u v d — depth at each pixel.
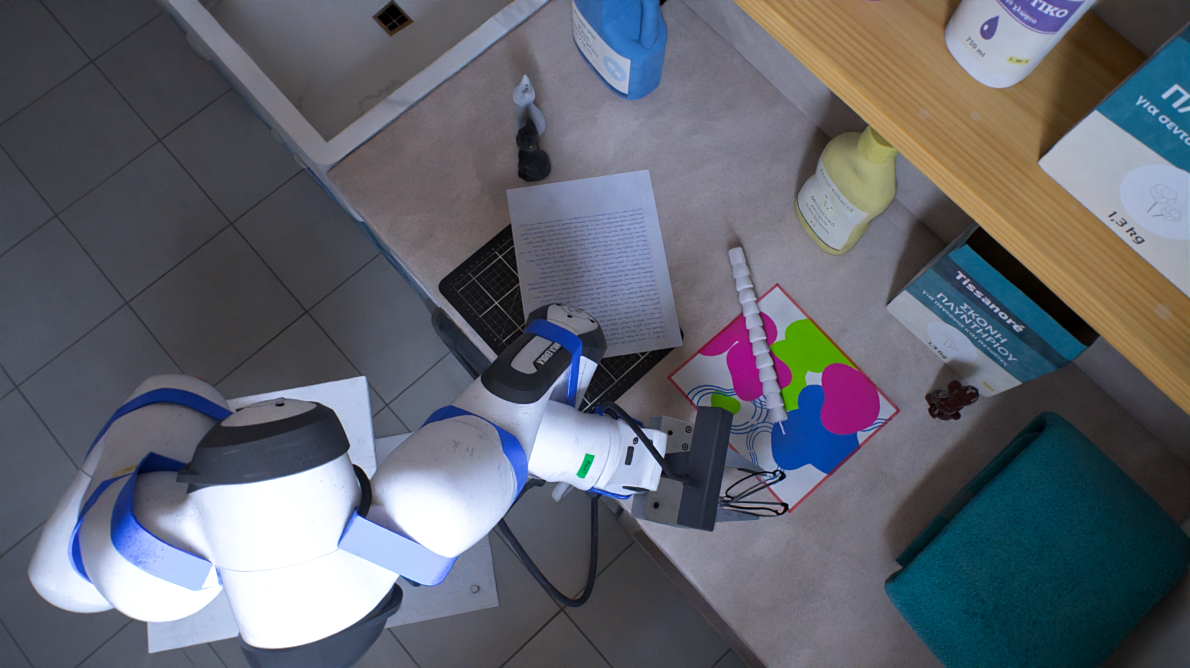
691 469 0.818
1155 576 0.927
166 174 2.180
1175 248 0.671
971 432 1.110
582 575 1.927
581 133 1.220
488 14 1.503
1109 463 0.987
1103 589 0.935
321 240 2.136
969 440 1.108
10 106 2.228
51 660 1.871
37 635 1.884
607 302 1.151
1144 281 0.700
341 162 1.206
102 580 0.581
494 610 1.906
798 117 1.230
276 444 0.562
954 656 0.942
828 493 1.088
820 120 1.209
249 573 0.569
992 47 0.704
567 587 1.920
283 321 2.079
